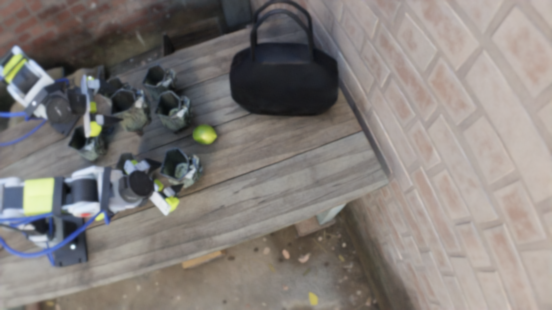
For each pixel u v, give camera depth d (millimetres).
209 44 999
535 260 362
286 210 767
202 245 735
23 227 472
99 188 494
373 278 1450
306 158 821
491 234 466
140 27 2056
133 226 756
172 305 1538
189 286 1584
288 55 671
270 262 1635
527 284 385
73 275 697
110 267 710
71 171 826
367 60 746
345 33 818
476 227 513
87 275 699
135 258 721
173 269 1624
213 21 2107
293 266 1622
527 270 384
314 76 689
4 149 869
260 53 678
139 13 1939
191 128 870
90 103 601
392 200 908
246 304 1539
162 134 866
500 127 383
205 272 1617
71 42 1858
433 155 599
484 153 438
